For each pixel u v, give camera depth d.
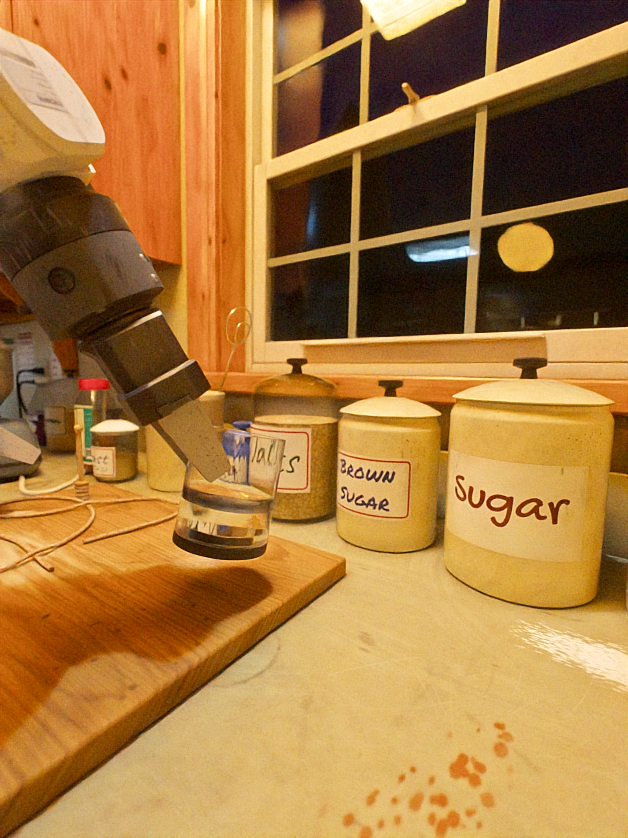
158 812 0.195
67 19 0.724
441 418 0.619
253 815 0.194
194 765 0.219
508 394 0.379
